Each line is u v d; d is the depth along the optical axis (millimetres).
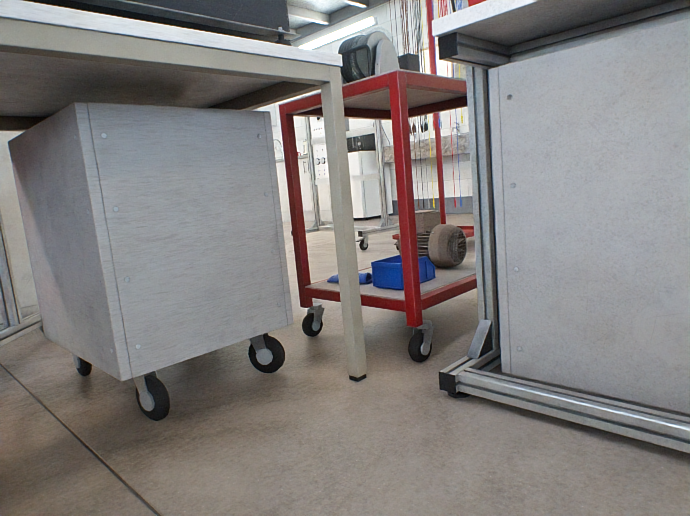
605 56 782
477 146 1071
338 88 1069
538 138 879
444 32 877
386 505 710
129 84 1055
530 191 906
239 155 1123
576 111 826
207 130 1063
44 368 1475
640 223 787
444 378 1017
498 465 781
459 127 5479
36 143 1085
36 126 1063
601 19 886
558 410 866
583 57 805
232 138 1108
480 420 927
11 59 812
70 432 1040
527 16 828
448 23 867
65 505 781
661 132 747
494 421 919
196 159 1047
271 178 1190
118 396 1206
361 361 1159
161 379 1294
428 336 1242
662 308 786
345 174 1095
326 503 727
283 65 961
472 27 862
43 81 967
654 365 809
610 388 865
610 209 815
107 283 928
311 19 6342
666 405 806
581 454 790
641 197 780
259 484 789
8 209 2145
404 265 1200
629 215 797
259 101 1236
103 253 921
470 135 1070
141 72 967
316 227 4036
